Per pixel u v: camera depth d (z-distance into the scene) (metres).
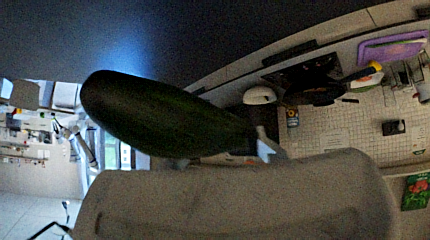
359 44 0.276
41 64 0.326
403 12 0.123
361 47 0.280
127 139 0.057
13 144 2.350
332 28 0.326
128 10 0.243
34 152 2.883
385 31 0.188
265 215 0.061
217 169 0.091
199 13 0.279
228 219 0.064
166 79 0.616
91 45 0.325
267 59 0.487
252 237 0.056
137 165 1.822
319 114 0.845
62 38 0.259
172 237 0.062
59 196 3.181
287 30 0.319
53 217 2.052
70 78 0.481
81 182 3.530
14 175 2.185
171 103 0.061
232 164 1.402
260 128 0.125
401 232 0.251
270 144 0.107
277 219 0.058
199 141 0.077
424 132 0.276
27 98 1.027
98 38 0.306
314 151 0.852
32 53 0.255
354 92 0.603
